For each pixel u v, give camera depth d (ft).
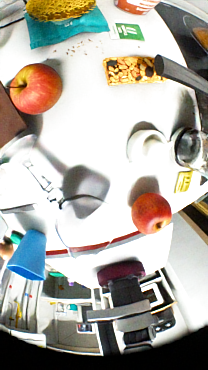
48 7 0.185
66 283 3.325
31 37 0.315
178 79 0.297
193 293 0.868
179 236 2.742
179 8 0.268
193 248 2.113
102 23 0.349
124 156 0.591
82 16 0.290
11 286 1.335
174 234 2.900
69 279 2.816
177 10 0.286
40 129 0.507
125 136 0.564
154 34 0.408
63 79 0.457
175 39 0.409
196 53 0.434
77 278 0.971
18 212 0.592
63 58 0.424
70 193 0.613
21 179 0.559
